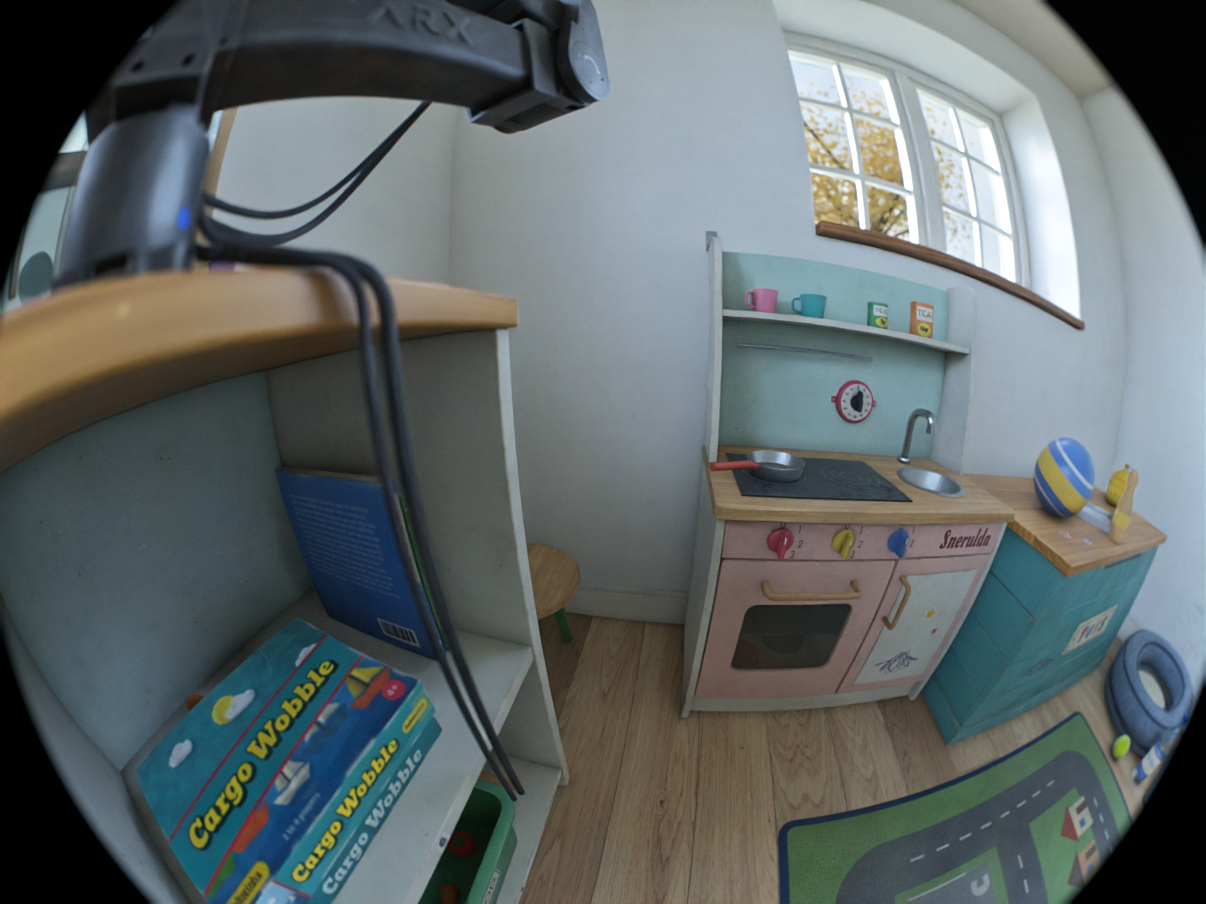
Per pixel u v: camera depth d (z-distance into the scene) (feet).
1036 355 1.646
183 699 0.497
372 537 0.938
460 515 1.065
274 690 0.580
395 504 0.449
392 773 0.576
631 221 2.153
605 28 1.521
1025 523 1.215
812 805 1.334
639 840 1.311
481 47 0.320
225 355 0.270
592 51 0.482
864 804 1.210
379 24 0.167
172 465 0.648
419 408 0.971
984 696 1.183
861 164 2.237
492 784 1.064
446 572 1.163
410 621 1.036
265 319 0.250
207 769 0.260
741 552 1.659
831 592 1.646
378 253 1.710
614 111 1.853
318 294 0.316
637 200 2.093
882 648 1.703
